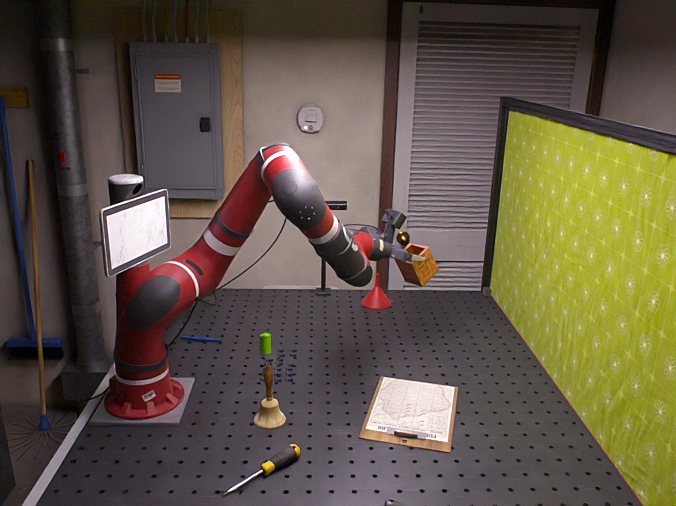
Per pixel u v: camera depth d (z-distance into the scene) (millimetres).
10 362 3092
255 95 2712
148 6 2581
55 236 2889
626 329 1378
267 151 1470
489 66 2725
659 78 2272
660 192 1246
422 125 2786
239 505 1274
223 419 1574
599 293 1513
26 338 3020
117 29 2588
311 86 2707
